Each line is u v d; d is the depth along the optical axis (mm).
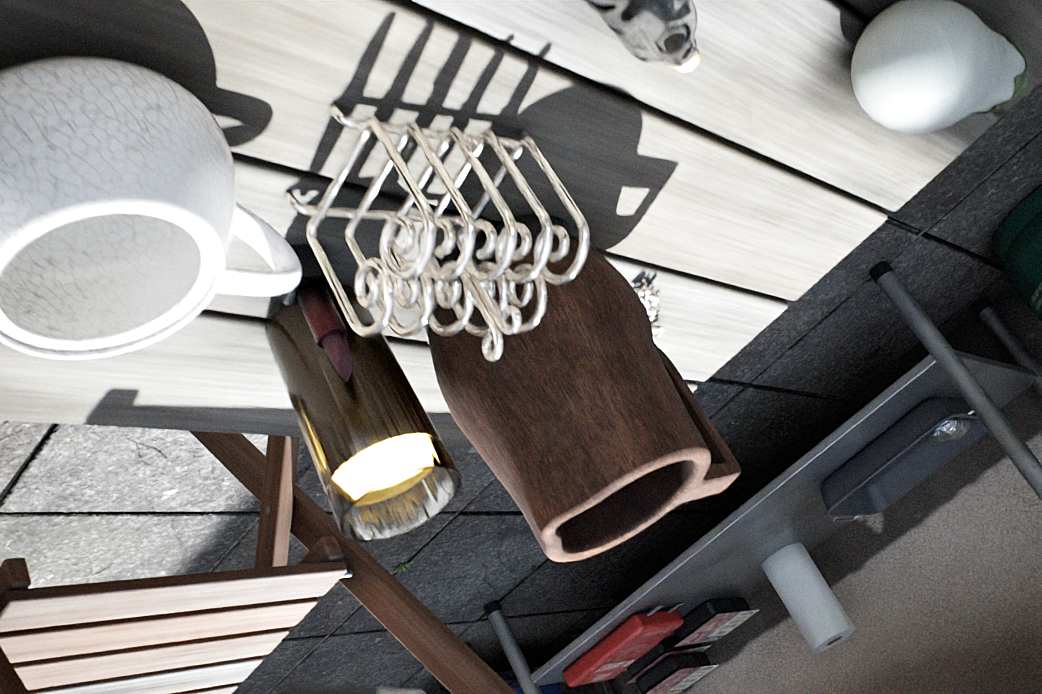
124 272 553
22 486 1663
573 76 638
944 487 2816
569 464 629
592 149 688
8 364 615
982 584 2738
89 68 454
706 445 662
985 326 2788
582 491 622
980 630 2732
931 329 2243
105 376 657
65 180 437
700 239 825
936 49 650
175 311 513
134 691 1214
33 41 470
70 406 665
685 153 733
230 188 499
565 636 3410
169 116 466
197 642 1189
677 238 810
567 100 643
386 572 1227
